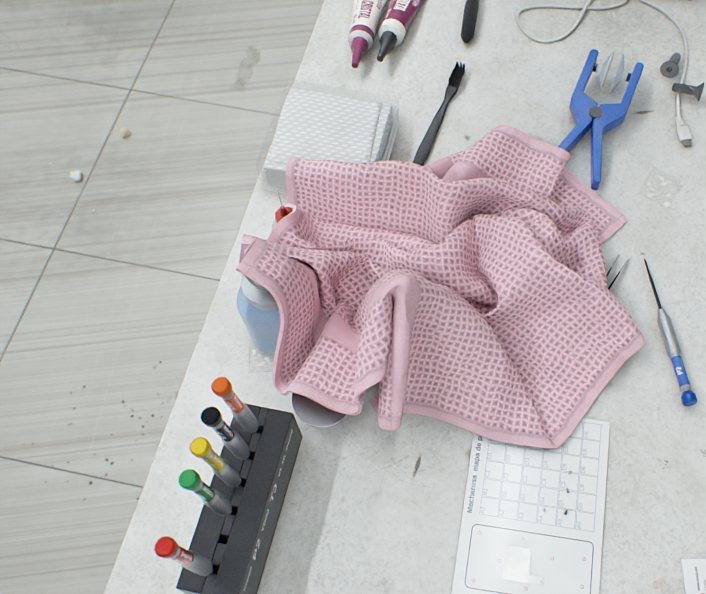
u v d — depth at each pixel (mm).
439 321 625
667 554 641
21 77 1901
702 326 729
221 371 707
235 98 1879
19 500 1468
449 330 632
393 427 628
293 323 643
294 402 674
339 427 685
